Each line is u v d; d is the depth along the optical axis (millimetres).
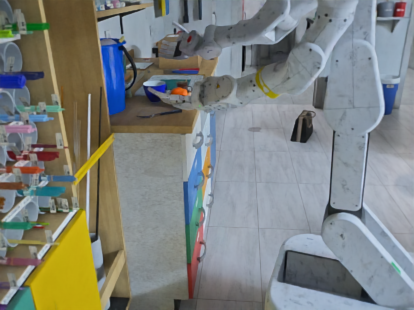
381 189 2799
